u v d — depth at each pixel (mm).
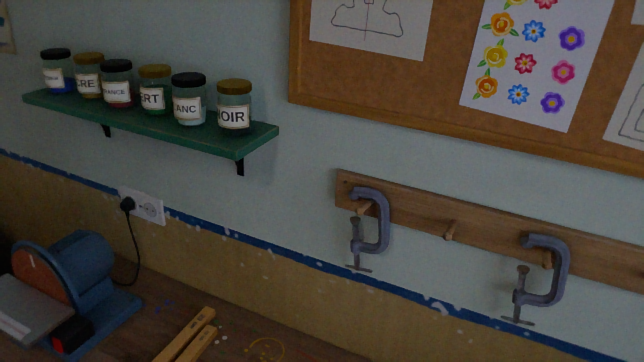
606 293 804
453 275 930
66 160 1369
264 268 1166
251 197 1091
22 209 1609
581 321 845
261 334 1180
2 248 1812
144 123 954
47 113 1321
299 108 937
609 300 806
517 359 940
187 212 1213
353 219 941
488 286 904
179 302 1267
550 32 674
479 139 777
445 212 861
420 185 885
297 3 826
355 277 1045
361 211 851
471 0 706
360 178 914
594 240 758
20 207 1610
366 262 1015
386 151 888
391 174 903
